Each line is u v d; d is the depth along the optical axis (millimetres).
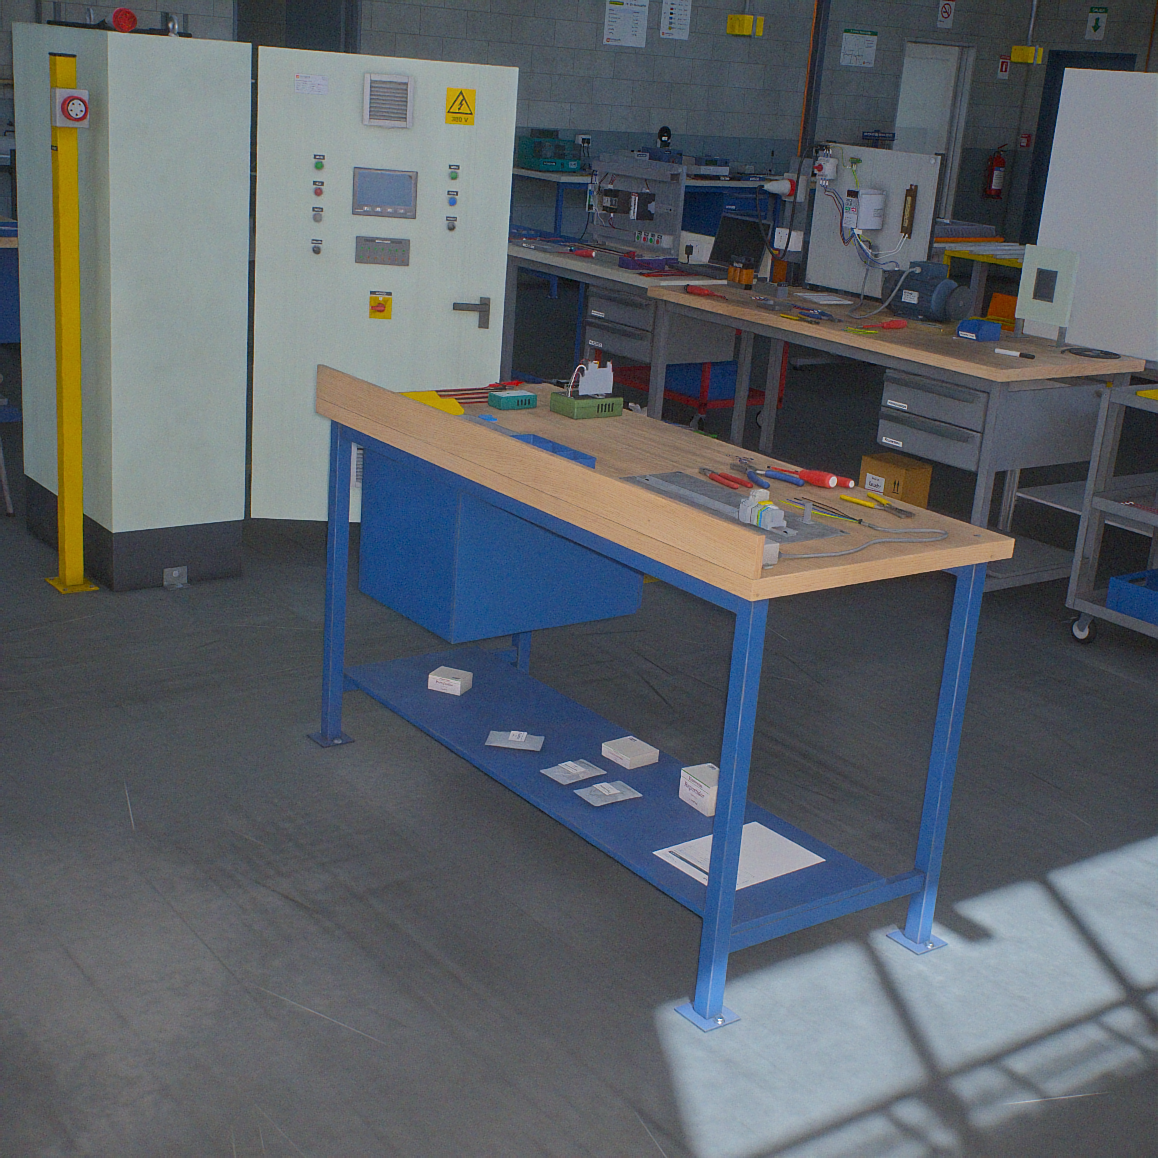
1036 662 5426
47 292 5519
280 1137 2795
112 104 4939
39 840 3730
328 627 4285
